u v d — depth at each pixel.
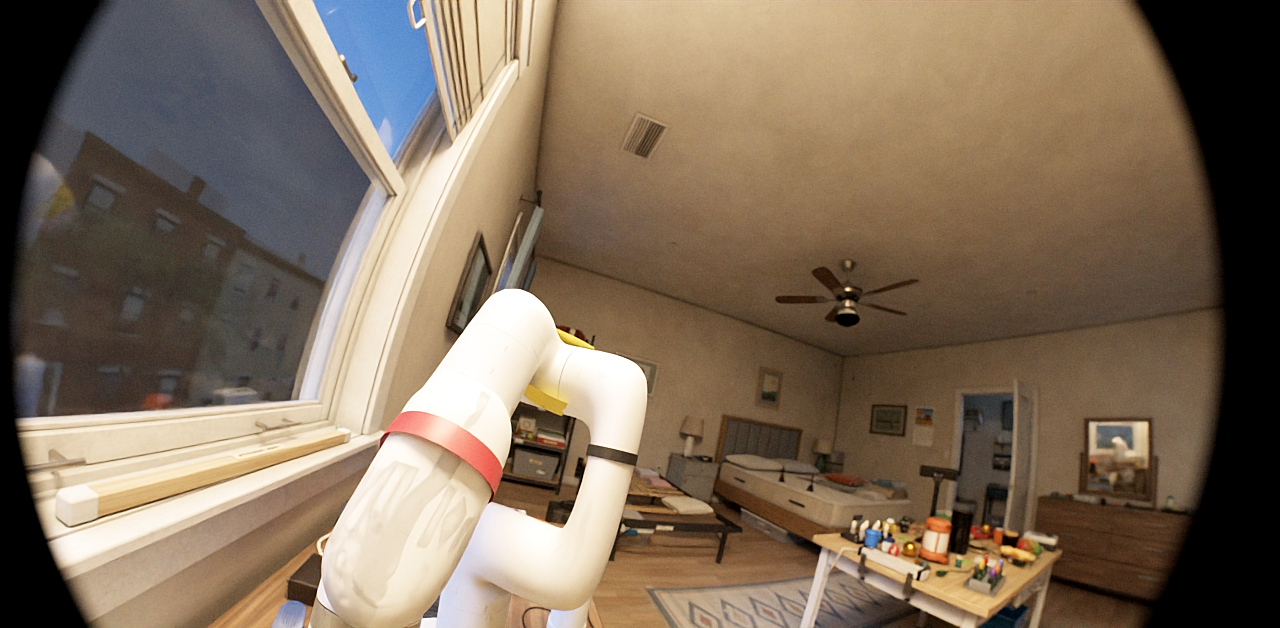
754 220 2.433
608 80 1.520
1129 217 0.884
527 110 1.436
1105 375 1.704
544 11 1.020
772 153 1.735
